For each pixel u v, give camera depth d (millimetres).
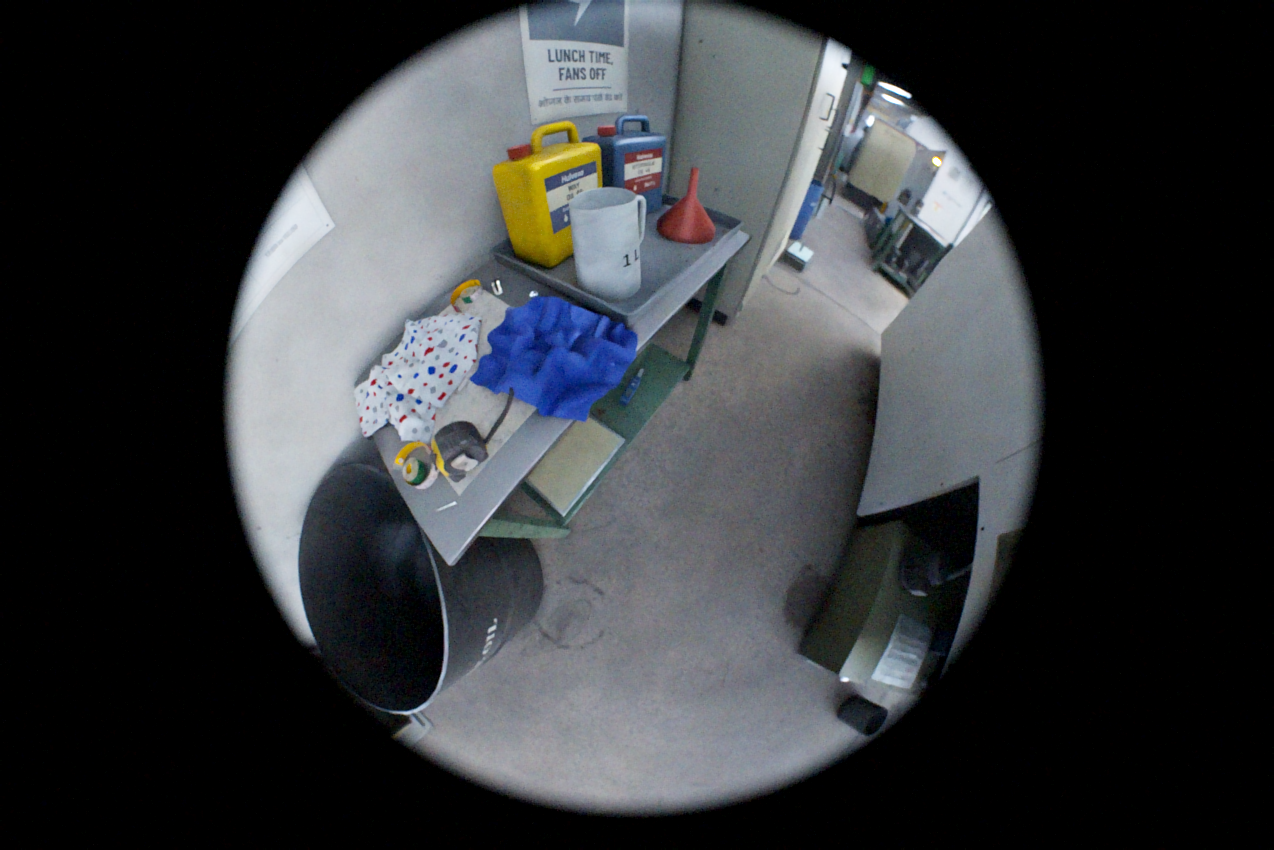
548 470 894
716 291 766
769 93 410
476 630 355
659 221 564
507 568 578
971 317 482
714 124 605
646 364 1118
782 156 575
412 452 314
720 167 741
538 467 897
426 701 201
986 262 371
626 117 389
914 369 847
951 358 585
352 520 457
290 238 135
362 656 244
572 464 907
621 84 417
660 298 446
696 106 572
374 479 469
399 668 299
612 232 337
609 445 944
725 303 1260
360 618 341
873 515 772
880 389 1124
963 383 488
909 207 1657
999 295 315
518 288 475
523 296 462
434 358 381
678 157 793
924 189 1258
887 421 937
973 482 340
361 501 480
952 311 616
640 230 447
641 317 437
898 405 892
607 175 470
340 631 246
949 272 654
